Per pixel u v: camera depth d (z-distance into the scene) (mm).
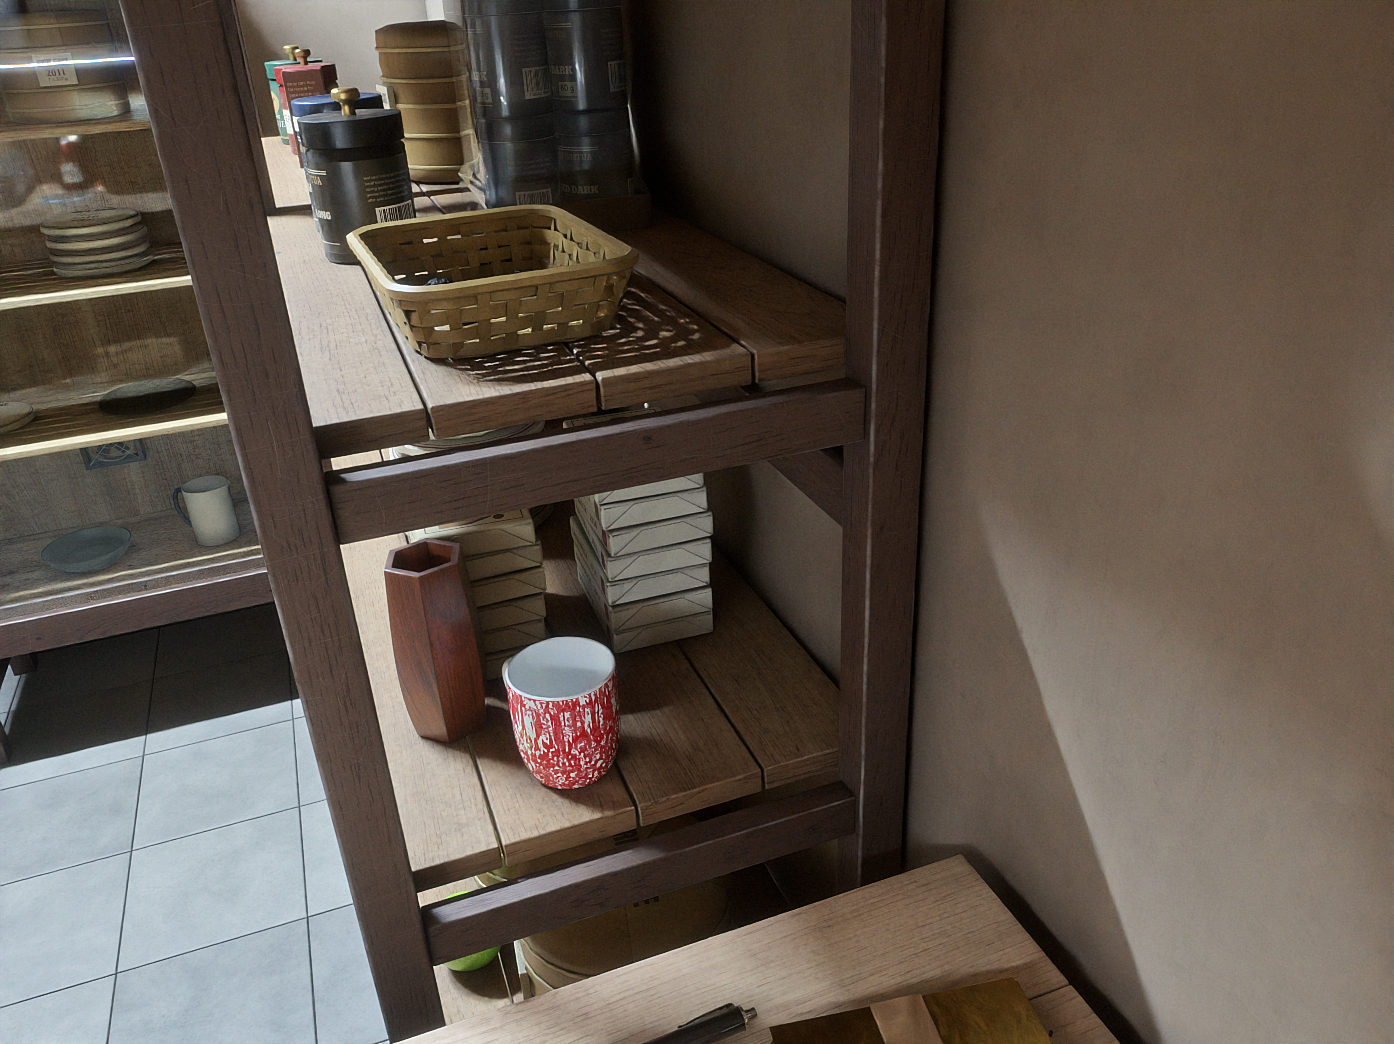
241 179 515
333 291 888
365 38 2352
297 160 1578
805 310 773
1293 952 510
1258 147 439
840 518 837
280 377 559
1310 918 496
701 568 993
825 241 813
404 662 865
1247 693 505
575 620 1059
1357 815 460
